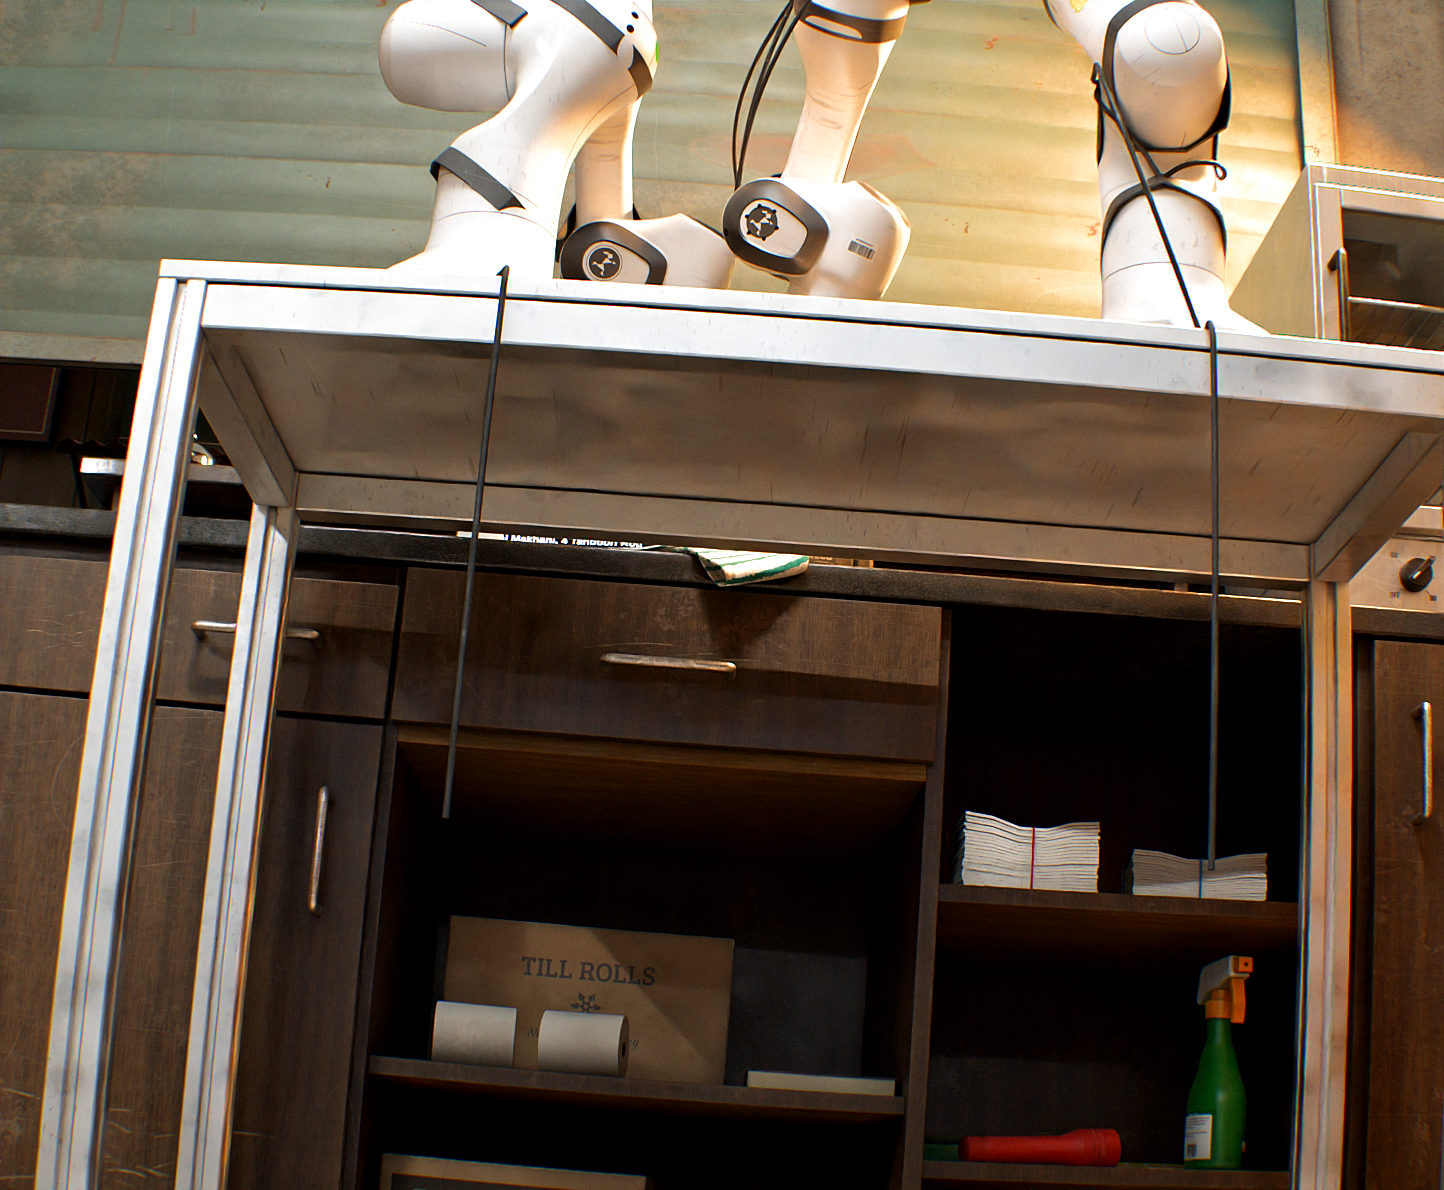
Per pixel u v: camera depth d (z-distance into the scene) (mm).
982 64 3103
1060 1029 2541
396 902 2159
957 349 1598
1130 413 1737
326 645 2095
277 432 1920
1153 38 1803
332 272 1609
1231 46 3139
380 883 2049
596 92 1879
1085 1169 2007
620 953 2256
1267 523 1963
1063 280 2985
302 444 1947
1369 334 2678
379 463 1982
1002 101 3085
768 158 3040
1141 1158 2497
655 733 2080
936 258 2994
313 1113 1963
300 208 2989
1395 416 1596
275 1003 1992
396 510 2005
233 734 1938
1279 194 3051
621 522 2004
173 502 1564
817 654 2107
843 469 1913
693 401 1785
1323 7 3125
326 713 2076
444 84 1898
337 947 2010
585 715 2083
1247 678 2315
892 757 2079
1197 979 2557
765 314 1608
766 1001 2543
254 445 1845
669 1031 2236
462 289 1606
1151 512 1960
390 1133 2207
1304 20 3116
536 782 2231
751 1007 2540
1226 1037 2151
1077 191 3037
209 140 3024
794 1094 2022
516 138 1844
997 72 3101
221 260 2964
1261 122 3095
